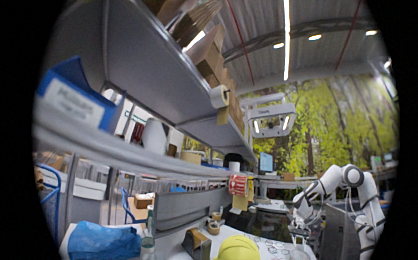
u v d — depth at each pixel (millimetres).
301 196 469
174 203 545
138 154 148
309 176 1751
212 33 438
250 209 1090
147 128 245
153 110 657
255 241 498
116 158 115
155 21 167
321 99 1963
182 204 602
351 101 1250
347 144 1216
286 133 1235
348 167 232
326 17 956
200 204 772
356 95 1128
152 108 630
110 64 267
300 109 2368
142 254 208
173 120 776
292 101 2597
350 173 209
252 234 592
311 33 1274
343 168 280
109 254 147
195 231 423
